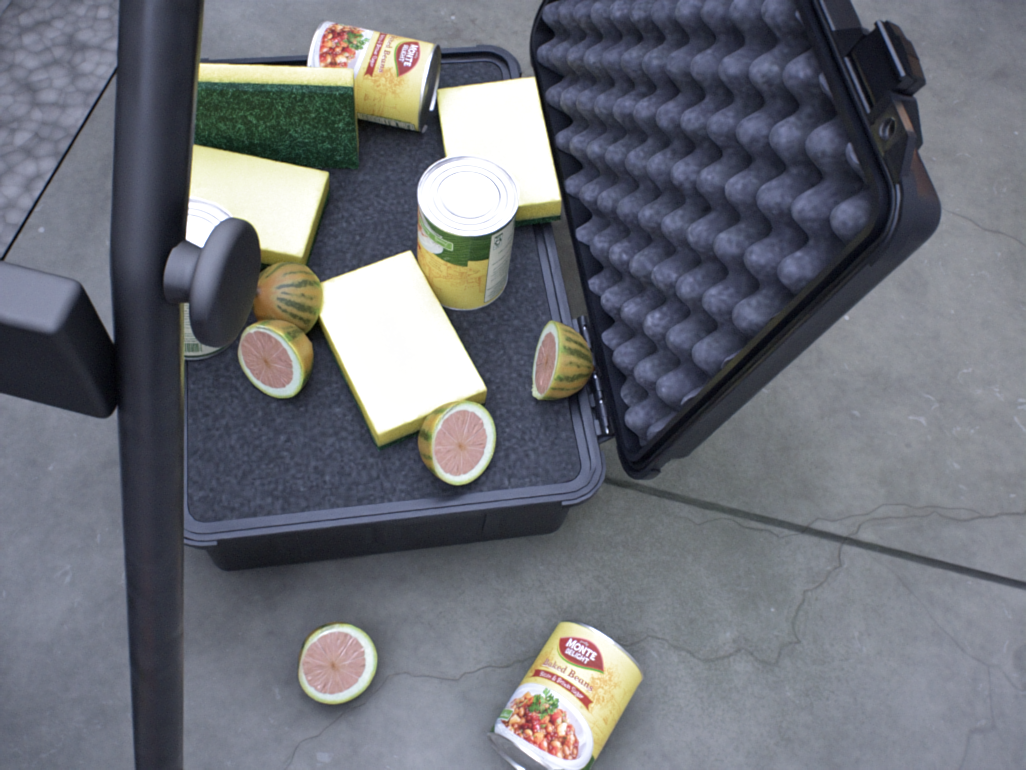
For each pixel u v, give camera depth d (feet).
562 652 2.443
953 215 3.512
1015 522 2.958
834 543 2.882
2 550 2.688
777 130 1.904
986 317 3.310
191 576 2.693
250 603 2.671
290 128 2.751
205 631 2.626
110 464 2.829
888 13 3.995
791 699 2.658
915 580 2.846
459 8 3.822
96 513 2.757
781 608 2.771
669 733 2.592
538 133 2.860
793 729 2.621
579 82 2.840
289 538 2.472
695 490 2.928
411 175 2.906
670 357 2.370
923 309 3.306
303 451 2.463
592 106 2.717
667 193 2.380
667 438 2.288
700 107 2.211
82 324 0.979
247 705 2.546
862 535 2.900
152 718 1.414
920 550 2.892
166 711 1.415
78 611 2.626
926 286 3.353
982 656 2.754
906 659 2.734
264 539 2.360
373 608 2.689
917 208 1.683
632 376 2.499
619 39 2.692
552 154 2.922
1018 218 3.528
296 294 2.496
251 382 2.543
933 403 3.134
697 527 2.873
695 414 2.167
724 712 2.628
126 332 1.024
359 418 2.518
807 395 3.113
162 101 0.906
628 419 2.406
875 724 2.643
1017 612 2.823
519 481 2.469
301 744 2.511
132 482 1.148
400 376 2.480
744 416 3.060
